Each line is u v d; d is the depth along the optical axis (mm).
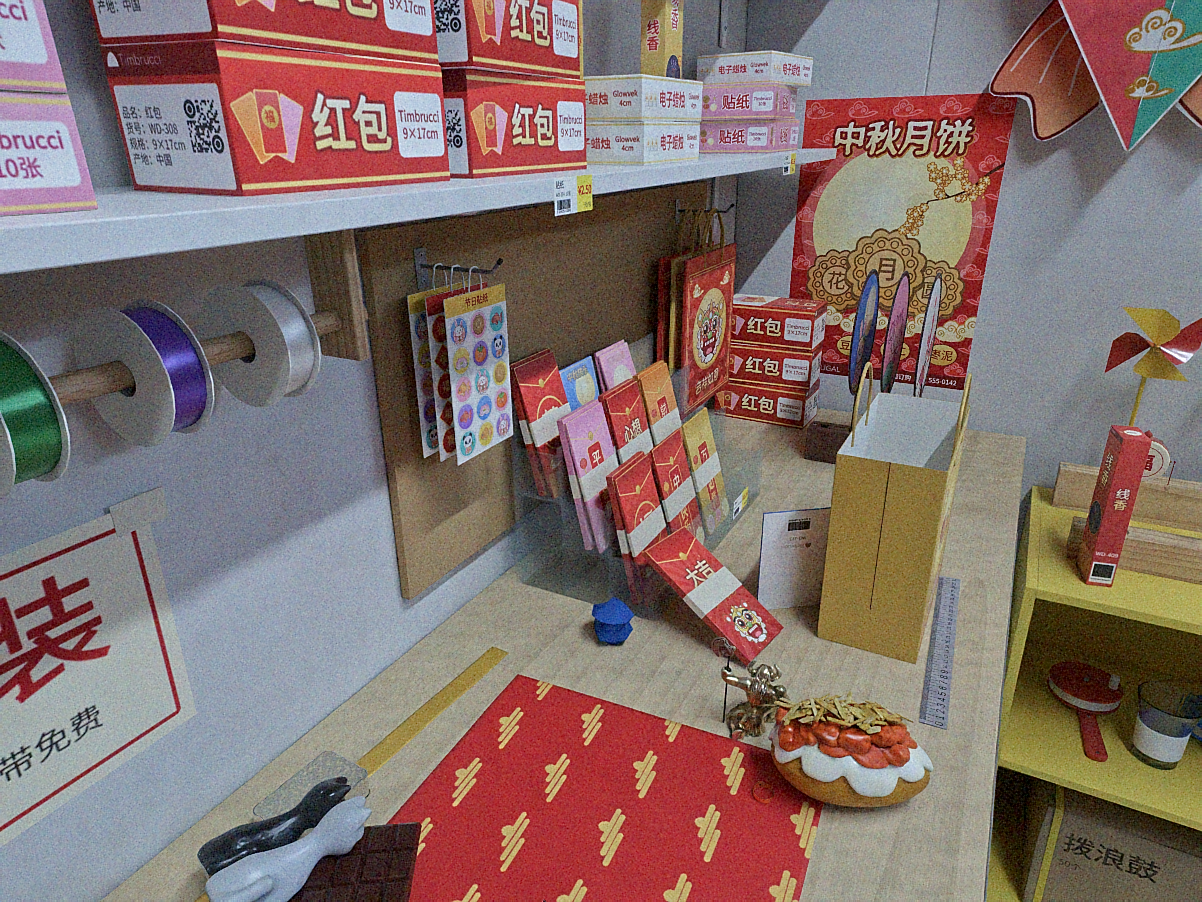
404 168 572
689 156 984
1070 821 1389
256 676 729
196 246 388
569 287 1078
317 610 782
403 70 555
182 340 459
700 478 1129
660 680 862
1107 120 1327
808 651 909
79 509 563
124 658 608
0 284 499
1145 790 1295
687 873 640
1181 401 1411
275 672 749
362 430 794
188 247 385
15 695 545
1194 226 1322
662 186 1321
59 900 604
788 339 1534
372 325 770
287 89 477
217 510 661
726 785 724
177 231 379
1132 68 1221
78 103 520
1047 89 1312
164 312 465
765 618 935
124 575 596
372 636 862
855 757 668
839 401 1692
